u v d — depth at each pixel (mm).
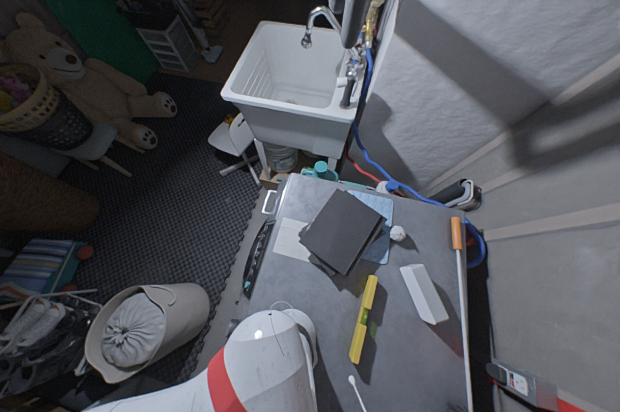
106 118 1746
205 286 1491
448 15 479
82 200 1607
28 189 1251
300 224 664
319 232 594
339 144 931
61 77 1529
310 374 332
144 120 2107
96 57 1861
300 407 214
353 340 532
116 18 1947
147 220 1696
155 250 1601
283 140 1032
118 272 1547
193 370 1306
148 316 996
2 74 1289
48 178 1409
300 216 675
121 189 1813
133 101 1945
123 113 1907
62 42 1496
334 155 1039
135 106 1958
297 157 1554
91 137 1555
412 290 560
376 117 819
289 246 639
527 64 526
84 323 1038
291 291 591
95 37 1828
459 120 732
